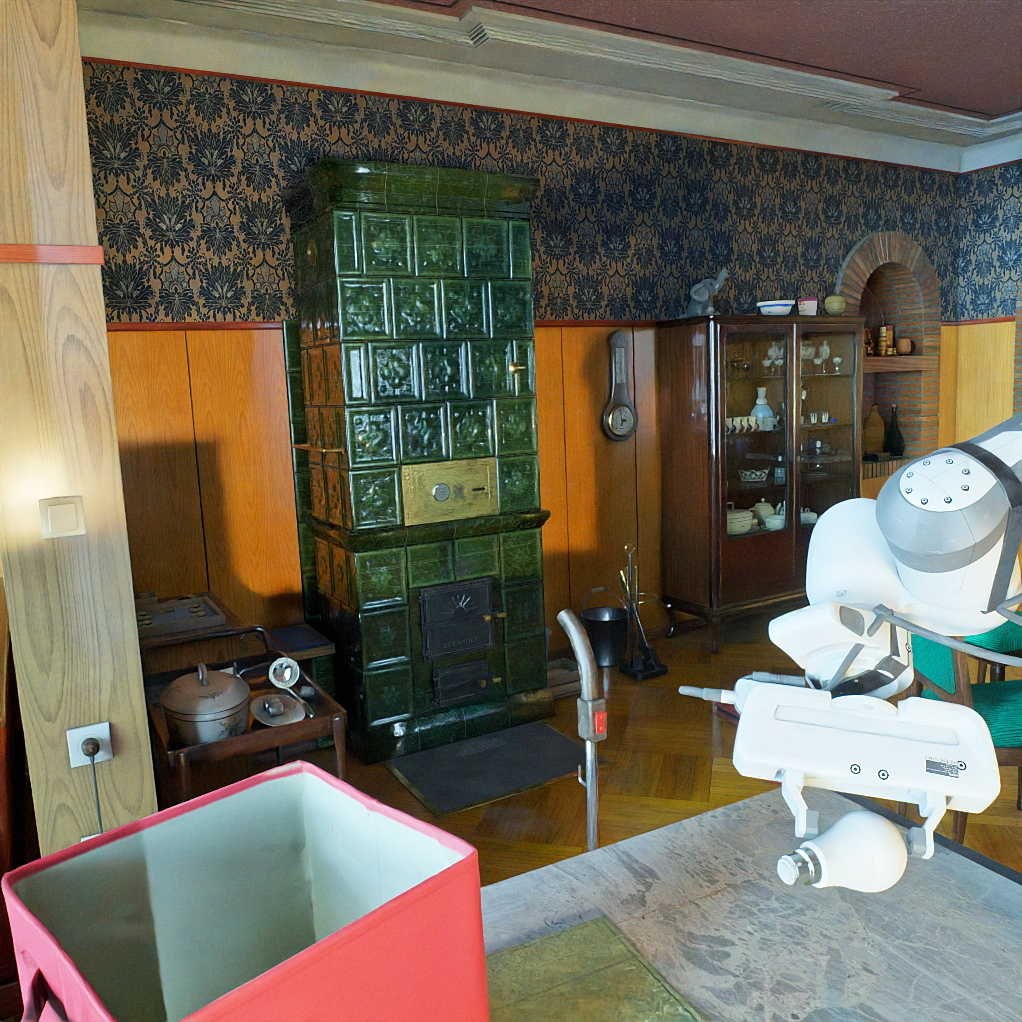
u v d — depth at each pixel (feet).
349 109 12.936
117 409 11.740
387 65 13.037
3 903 6.237
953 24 12.557
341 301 10.897
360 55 12.728
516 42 12.340
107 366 5.914
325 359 11.537
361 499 11.319
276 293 12.691
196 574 12.482
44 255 5.637
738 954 3.175
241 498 12.690
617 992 2.996
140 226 11.696
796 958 3.136
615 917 3.433
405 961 2.055
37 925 1.983
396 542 11.569
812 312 16.600
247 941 2.719
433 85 13.536
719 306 16.901
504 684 12.683
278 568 13.068
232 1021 1.729
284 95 12.449
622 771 11.161
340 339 10.944
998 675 10.855
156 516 12.131
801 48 13.354
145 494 12.030
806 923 3.335
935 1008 2.847
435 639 11.975
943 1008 2.844
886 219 19.039
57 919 2.308
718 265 16.783
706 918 3.399
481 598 12.270
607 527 16.031
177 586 12.368
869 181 18.650
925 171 19.534
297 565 13.209
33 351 5.683
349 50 12.565
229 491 12.594
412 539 11.674
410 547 11.714
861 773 2.216
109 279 11.577
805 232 17.850
